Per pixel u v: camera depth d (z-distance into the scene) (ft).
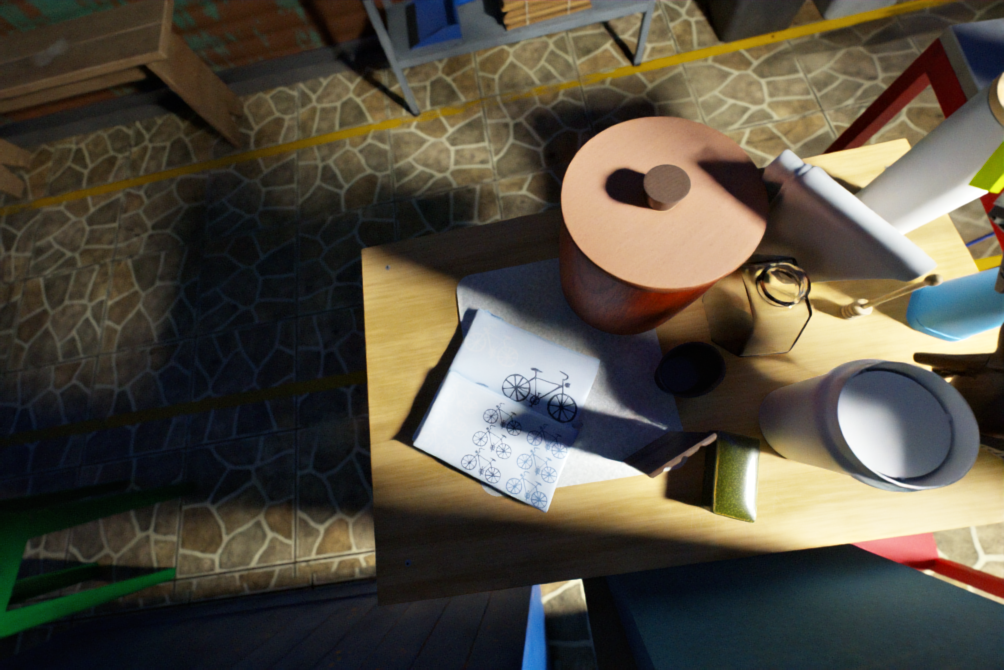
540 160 4.863
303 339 4.575
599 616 1.723
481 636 2.417
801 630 0.985
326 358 4.474
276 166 5.345
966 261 1.427
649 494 1.341
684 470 1.349
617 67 5.115
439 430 1.423
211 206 5.289
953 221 4.054
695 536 1.291
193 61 4.888
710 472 1.278
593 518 1.341
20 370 4.929
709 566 1.452
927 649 0.848
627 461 1.301
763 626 1.028
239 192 5.297
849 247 0.903
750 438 1.258
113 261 5.230
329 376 4.407
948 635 0.881
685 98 4.858
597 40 5.279
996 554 3.261
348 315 4.591
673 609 1.188
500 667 2.063
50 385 4.816
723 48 4.995
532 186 4.774
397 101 5.406
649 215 0.999
